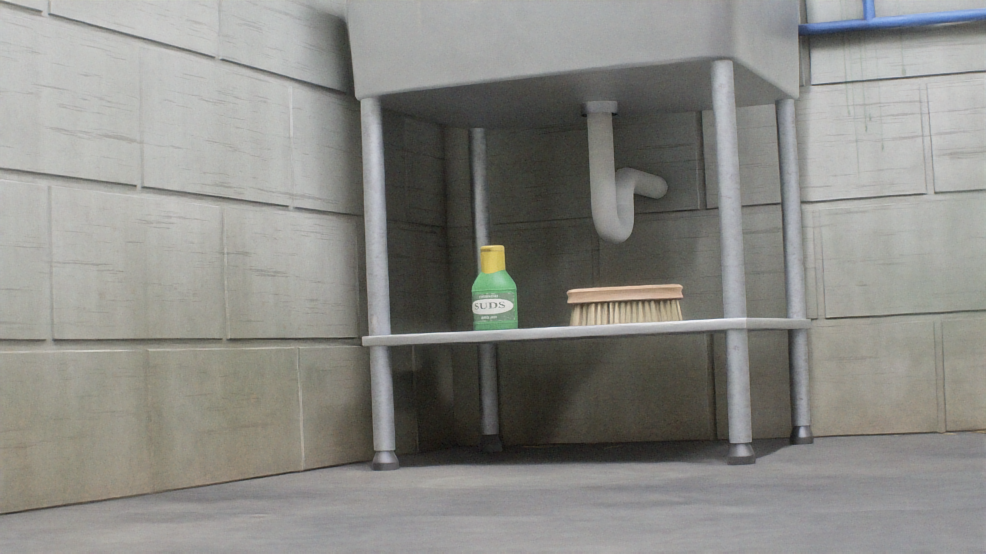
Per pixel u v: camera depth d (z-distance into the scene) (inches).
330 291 100.63
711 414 109.87
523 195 115.54
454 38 92.21
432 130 116.03
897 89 105.39
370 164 95.05
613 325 88.81
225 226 89.77
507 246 115.87
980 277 102.92
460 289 117.16
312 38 100.23
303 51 99.07
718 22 86.57
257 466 91.29
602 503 67.88
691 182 110.79
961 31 103.79
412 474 90.08
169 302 84.17
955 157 103.77
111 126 80.11
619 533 56.23
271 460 92.76
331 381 100.06
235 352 89.93
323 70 101.34
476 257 109.46
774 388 108.08
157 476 82.06
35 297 73.75
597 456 99.02
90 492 76.66
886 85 105.86
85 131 78.05
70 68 77.08
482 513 65.82
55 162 75.70
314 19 100.60
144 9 83.26
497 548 53.43
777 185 108.43
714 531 55.25
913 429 104.33
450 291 117.46
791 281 101.09
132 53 82.06
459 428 116.87
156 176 83.65
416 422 110.92
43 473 73.40
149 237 82.78
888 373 105.11
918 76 105.00
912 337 104.56
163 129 84.46
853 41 106.64
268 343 93.62
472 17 91.76
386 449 94.19
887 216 105.46
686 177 110.94
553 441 114.04
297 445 95.65
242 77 92.21
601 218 100.25
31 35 74.28
